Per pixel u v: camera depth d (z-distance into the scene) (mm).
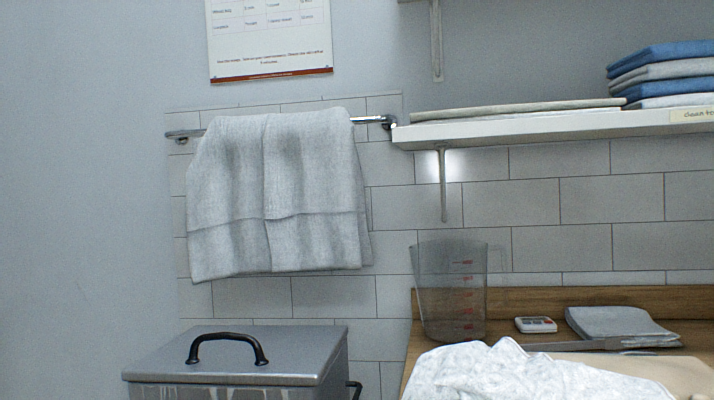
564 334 889
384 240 1040
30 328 1220
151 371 670
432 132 739
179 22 1098
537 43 966
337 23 1035
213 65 1087
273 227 972
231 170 1020
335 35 1037
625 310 913
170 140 1114
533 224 983
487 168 993
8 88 1188
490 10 978
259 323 1103
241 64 1075
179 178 1116
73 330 1198
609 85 877
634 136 930
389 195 1032
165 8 1102
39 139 1182
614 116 692
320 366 655
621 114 691
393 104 1018
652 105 737
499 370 535
